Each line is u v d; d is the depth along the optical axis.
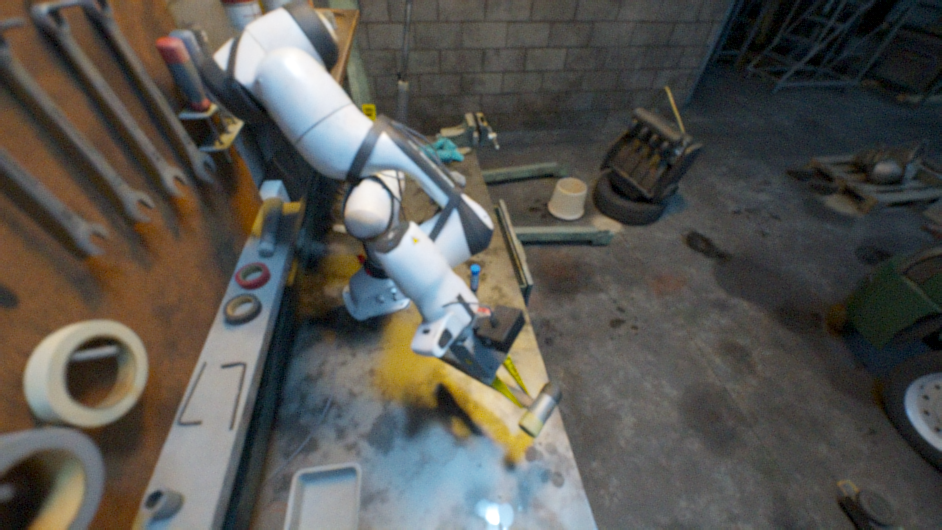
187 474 0.456
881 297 1.685
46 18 0.356
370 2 2.745
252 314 0.614
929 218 2.900
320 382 0.856
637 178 2.569
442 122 3.544
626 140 2.575
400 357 0.909
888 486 1.523
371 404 0.823
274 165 0.997
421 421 0.800
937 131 4.105
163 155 0.533
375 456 0.747
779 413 1.736
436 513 0.681
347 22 1.186
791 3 4.830
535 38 3.114
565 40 3.164
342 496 0.692
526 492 0.710
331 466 0.692
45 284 0.349
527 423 0.599
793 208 2.937
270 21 0.510
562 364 1.890
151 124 0.513
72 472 0.309
